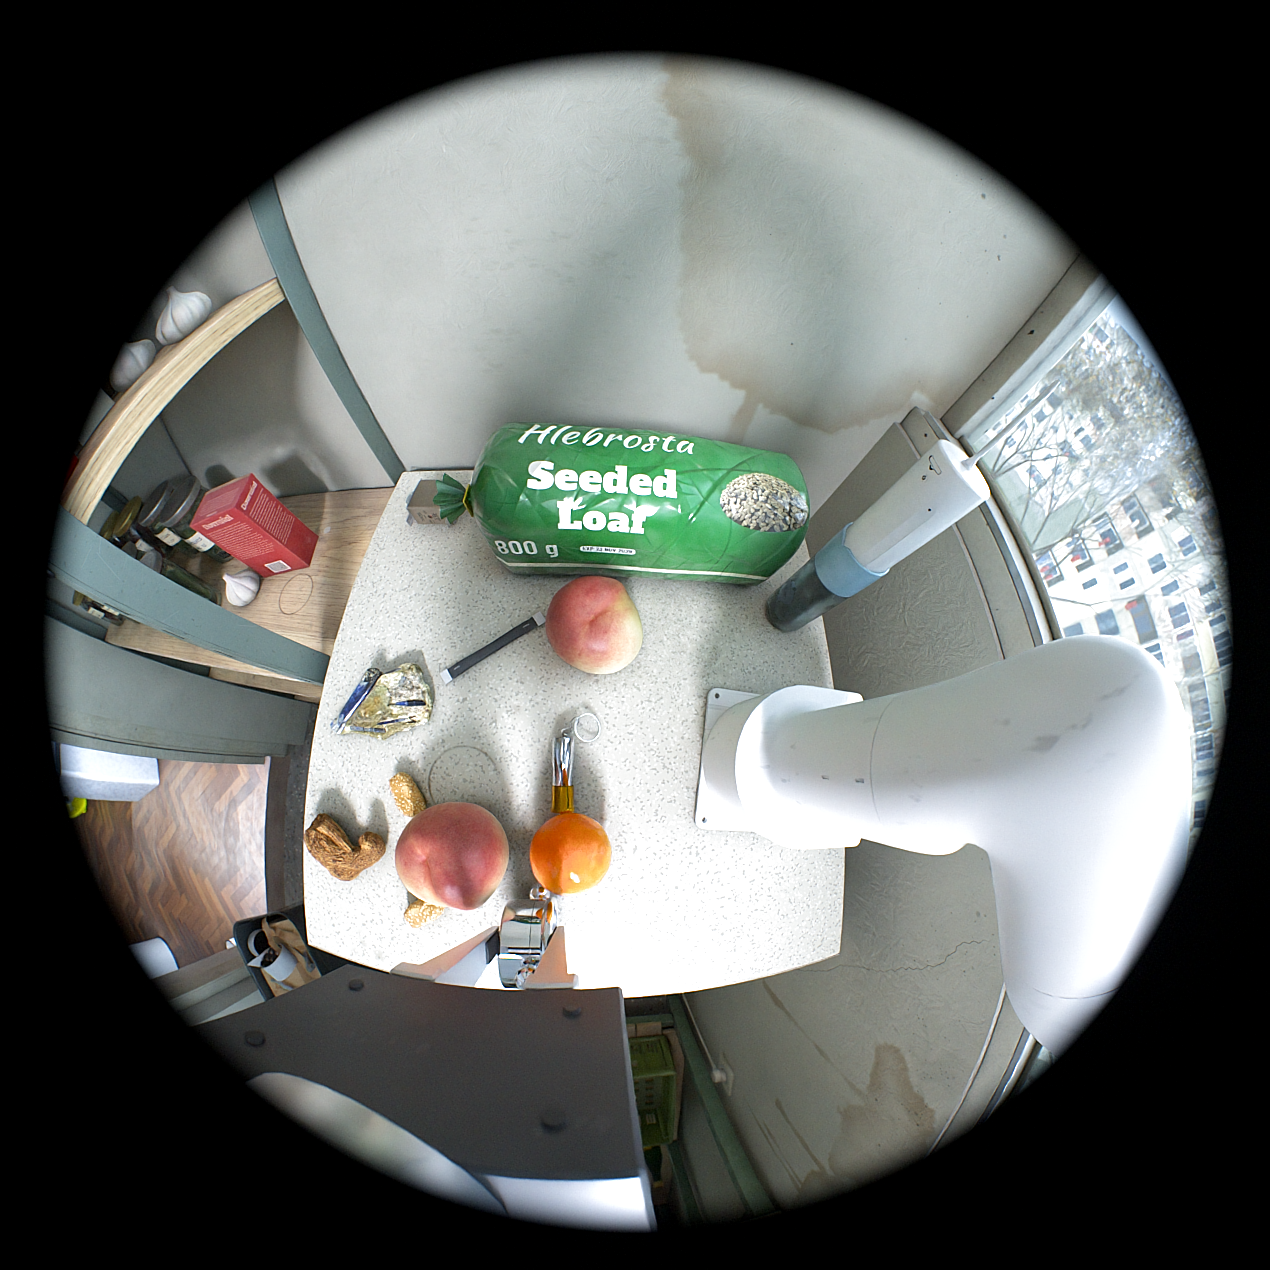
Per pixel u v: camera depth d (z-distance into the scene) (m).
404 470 0.361
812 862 0.254
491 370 0.254
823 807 0.145
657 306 0.204
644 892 0.231
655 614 0.315
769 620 0.332
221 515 0.193
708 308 0.203
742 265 0.164
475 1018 0.064
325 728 0.231
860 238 0.119
